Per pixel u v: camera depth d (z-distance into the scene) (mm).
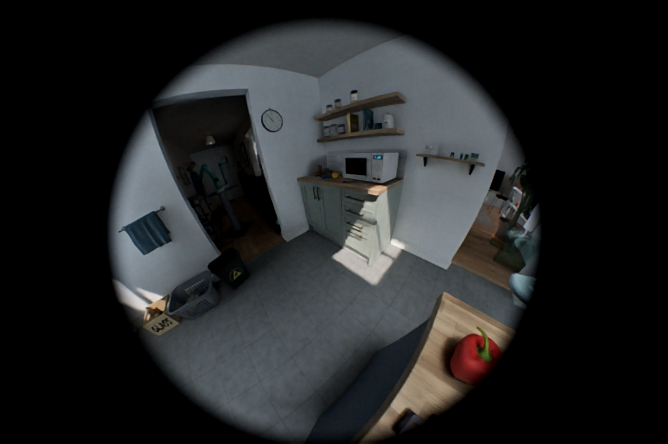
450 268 1200
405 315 922
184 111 1032
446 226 1061
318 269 1487
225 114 1660
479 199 742
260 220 2782
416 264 1349
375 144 1247
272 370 680
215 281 1386
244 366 685
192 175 2610
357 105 968
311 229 2202
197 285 1172
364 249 1373
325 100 1352
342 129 1282
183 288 1063
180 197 888
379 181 1031
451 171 836
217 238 2077
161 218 812
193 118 1321
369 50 689
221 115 1639
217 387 524
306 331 928
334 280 1337
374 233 1157
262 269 1554
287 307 1120
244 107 1648
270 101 1058
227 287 1331
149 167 612
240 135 2929
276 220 2090
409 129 925
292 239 2041
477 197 749
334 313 1041
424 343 174
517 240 1160
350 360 720
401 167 1163
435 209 1088
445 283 1070
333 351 785
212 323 955
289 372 674
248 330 931
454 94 525
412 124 883
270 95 1024
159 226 773
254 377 628
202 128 1834
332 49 706
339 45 654
